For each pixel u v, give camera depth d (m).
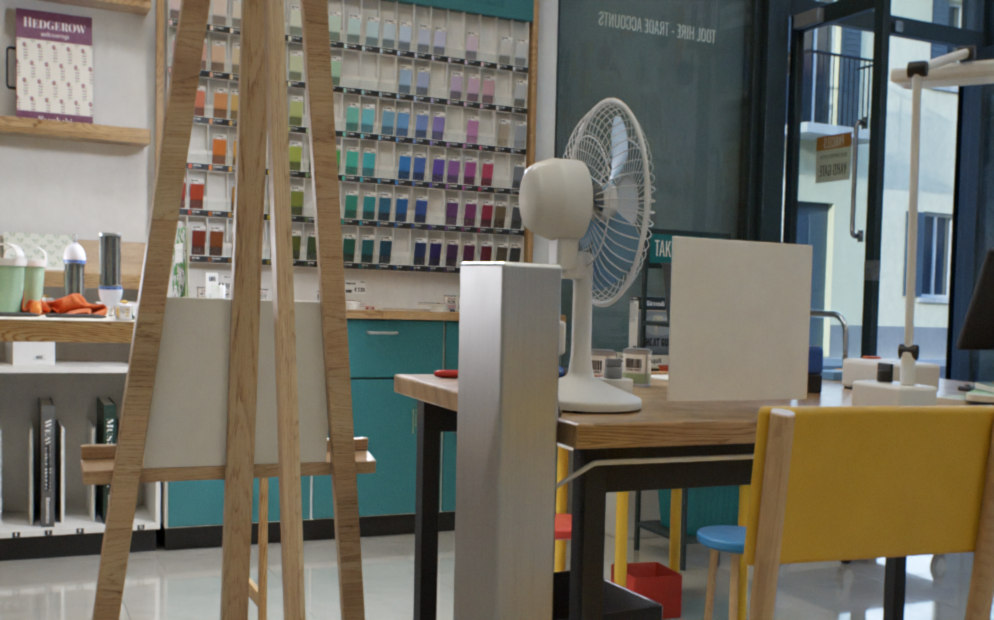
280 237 1.487
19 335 2.782
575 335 1.820
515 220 5.532
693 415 1.772
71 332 2.835
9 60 4.535
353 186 5.199
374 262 5.232
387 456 4.927
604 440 1.629
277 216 1.489
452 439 5.060
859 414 1.301
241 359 1.712
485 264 1.620
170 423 1.702
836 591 4.359
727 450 1.790
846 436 1.300
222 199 4.909
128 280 4.374
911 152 1.877
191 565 4.371
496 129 5.503
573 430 1.617
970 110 7.160
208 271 4.930
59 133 4.497
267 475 1.783
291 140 5.058
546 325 1.598
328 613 3.816
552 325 1.603
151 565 4.348
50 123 4.480
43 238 4.526
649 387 2.252
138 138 4.631
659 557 4.802
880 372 1.952
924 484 1.354
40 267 3.186
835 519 1.316
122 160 4.749
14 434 4.630
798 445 1.278
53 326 2.815
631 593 2.270
